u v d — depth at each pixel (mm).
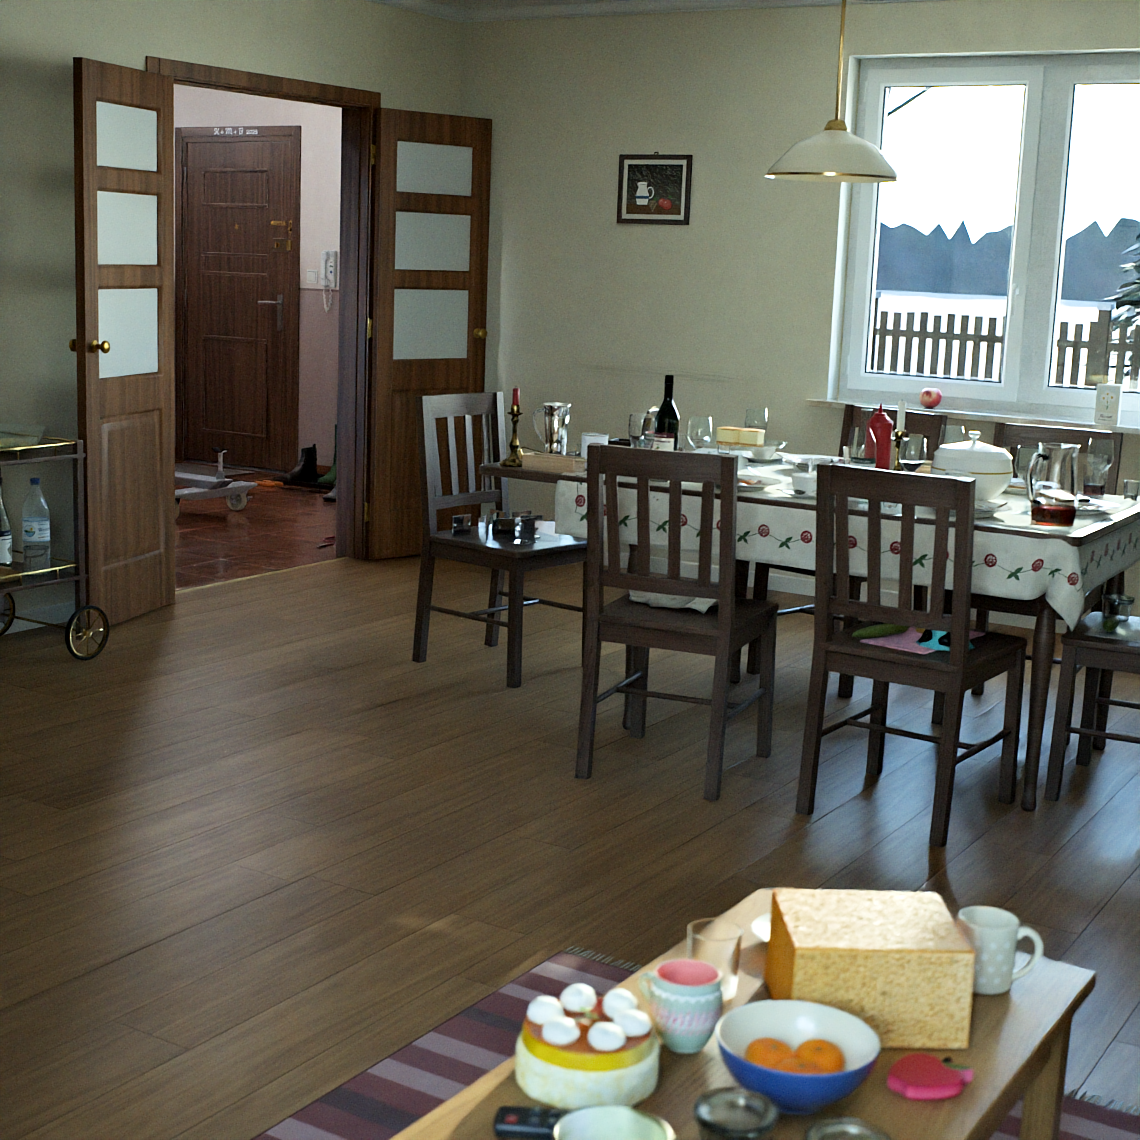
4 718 4940
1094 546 4464
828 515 4203
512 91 7684
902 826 4293
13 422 5895
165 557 6486
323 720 5054
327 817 4197
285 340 10314
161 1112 2740
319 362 10190
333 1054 2964
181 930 3471
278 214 10203
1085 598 5042
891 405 6838
